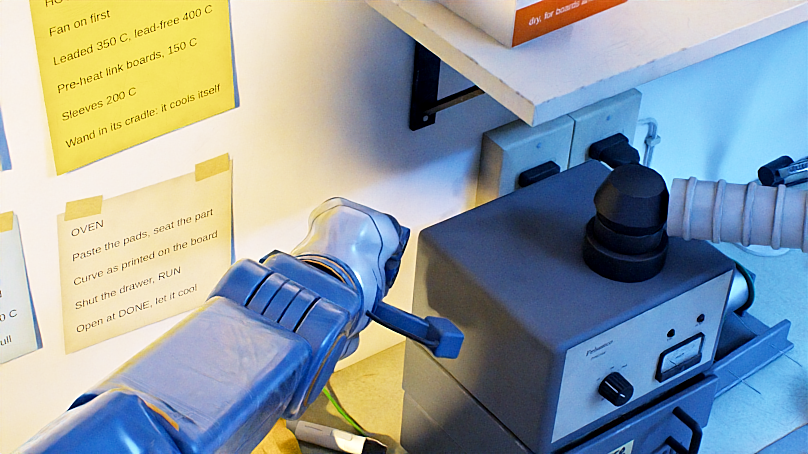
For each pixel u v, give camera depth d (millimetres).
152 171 1176
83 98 1095
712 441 1397
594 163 1296
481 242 1204
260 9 1153
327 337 817
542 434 1166
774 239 1123
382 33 1245
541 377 1137
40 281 1167
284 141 1244
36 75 1064
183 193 1206
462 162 1395
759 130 1674
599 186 1174
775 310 1546
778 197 1121
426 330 958
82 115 1102
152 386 674
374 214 967
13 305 1161
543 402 1148
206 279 1270
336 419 1393
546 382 1135
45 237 1147
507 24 1062
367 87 1268
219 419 675
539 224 1226
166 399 668
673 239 1220
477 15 1084
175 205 1208
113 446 616
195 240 1241
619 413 1215
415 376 1294
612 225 1154
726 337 1496
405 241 1024
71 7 1050
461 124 1366
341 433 1354
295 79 1214
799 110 1702
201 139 1188
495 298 1157
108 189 1159
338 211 957
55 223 1145
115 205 1171
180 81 1141
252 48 1169
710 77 1562
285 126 1235
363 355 1462
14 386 1210
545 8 1070
